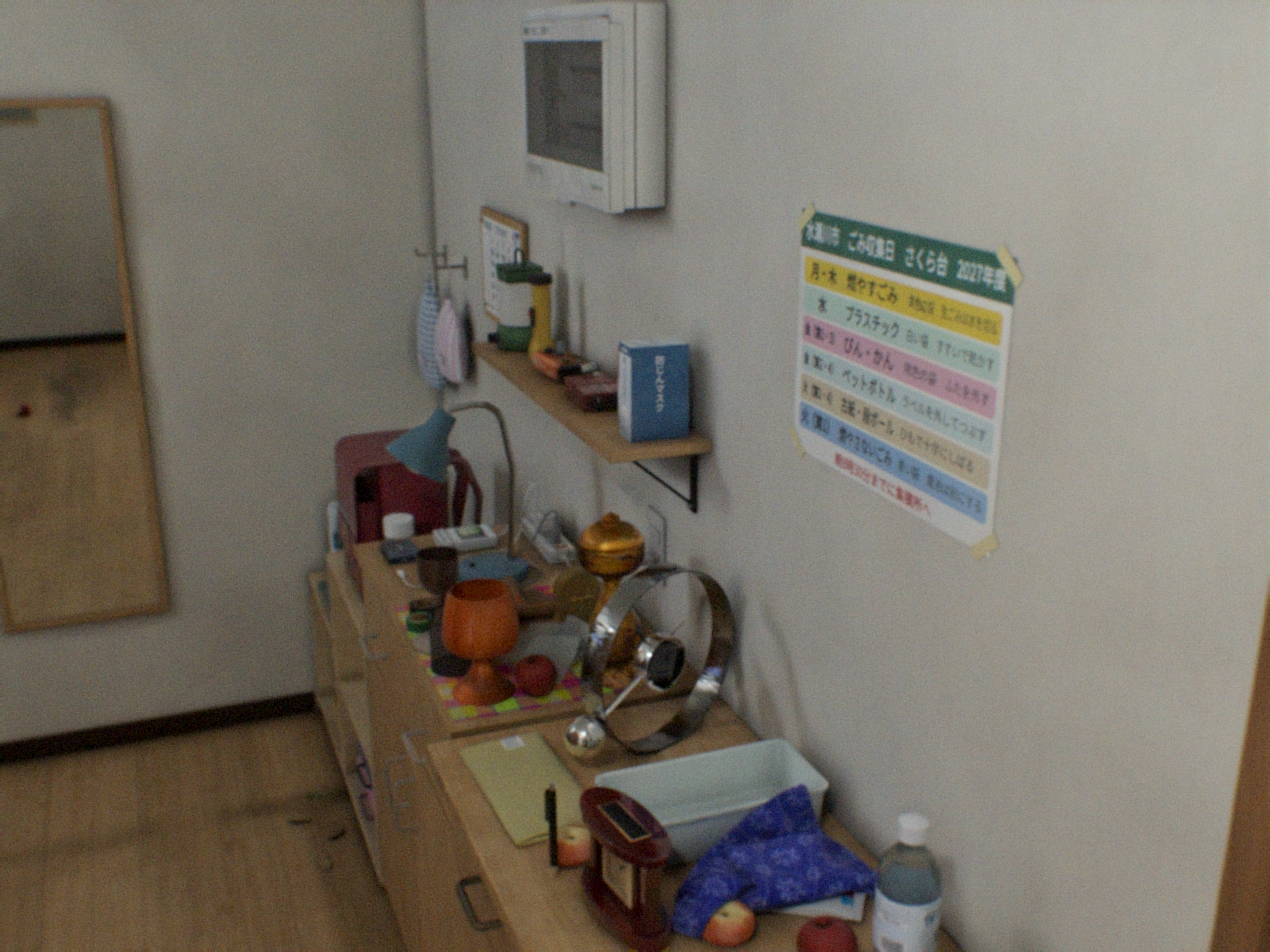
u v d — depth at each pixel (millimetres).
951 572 1485
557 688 2175
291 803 3522
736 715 2090
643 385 2032
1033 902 1412
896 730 1640
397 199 3650
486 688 2128
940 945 1557
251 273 3568
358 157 3579
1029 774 1392
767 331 1844
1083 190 1209
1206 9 1051
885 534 1610
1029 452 1328
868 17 1511
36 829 3406
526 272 2621
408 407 3838
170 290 3506
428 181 3666
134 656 3765
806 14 1641
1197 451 1116
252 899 3127
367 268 3676
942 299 1437
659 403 2050
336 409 3763
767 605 1949
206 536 3737
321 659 3953
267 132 3476
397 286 3721
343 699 3492
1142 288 1154
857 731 1735
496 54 2934
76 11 3235
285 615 3891
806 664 1852
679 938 1569
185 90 3375
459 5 3180
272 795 3560
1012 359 1337
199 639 3819
